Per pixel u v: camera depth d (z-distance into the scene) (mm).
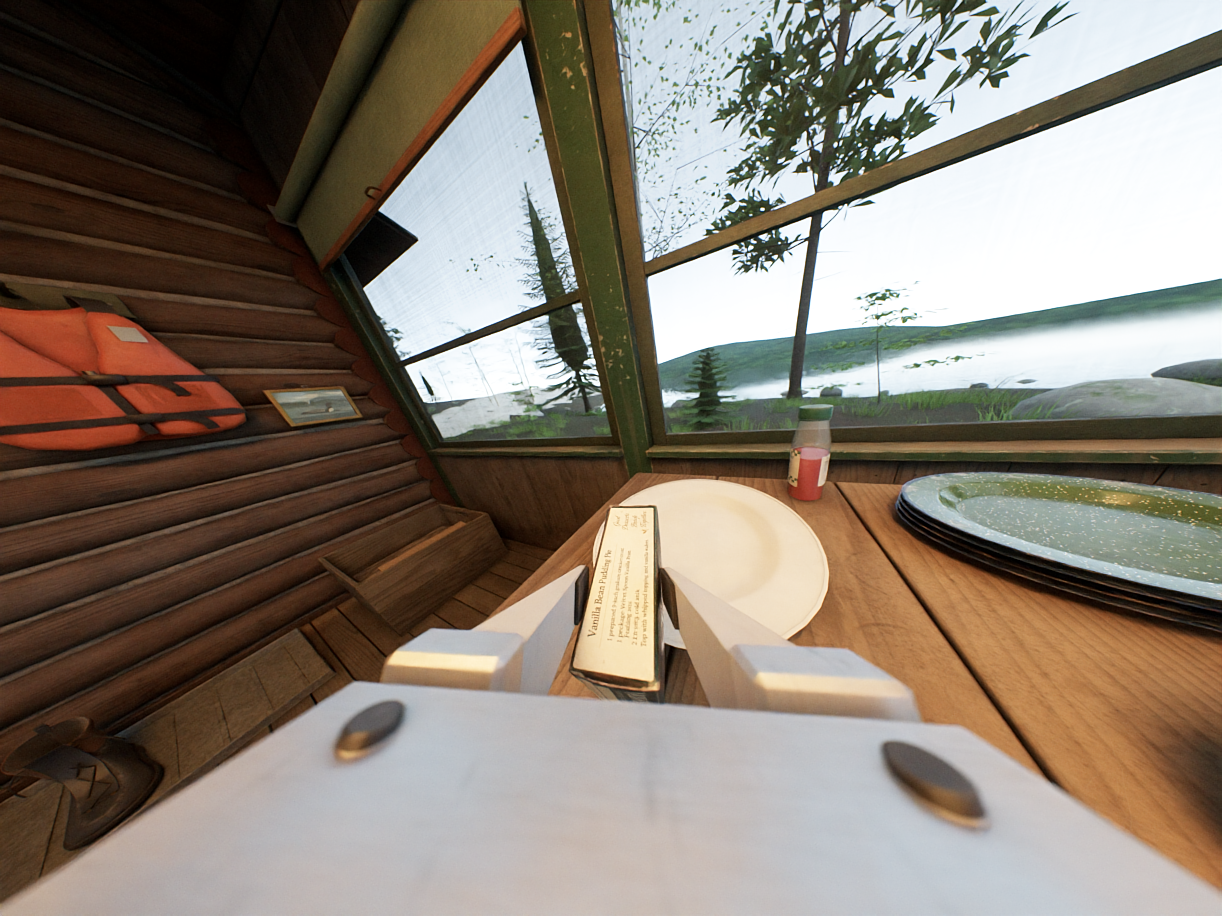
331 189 816
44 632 681
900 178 380
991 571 249
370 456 1266
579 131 495
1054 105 309
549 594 90
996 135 333
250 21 715
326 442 1124
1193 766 129
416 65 544
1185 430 372
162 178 811
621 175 522
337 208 844
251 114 876
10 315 613
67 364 668
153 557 802
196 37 759
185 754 690
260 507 1000
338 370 1186
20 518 662
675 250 540
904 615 221
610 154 514
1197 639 177
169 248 829
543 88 512
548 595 88
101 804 582
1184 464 368
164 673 820
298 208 918
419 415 1358
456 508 1388
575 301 691
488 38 471
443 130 581
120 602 765
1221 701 148
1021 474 331
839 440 568
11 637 656
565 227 614
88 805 580
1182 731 140
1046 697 160
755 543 328
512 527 1427
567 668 218
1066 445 408
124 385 701
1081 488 293
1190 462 349
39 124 677
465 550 1173
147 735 751
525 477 1136
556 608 81
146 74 788
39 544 673
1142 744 138
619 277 584
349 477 1216
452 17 480
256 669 912
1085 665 172
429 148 616
